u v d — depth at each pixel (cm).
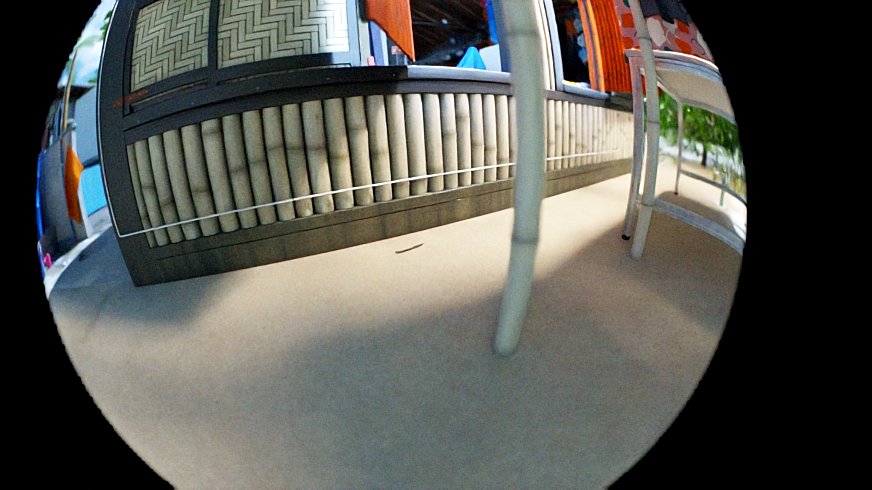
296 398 47.0
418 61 649.4
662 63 54.7
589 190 163.9
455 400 45.2
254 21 75.5
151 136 74.9
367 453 34.8
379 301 80.7
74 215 129.8
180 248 89.7
